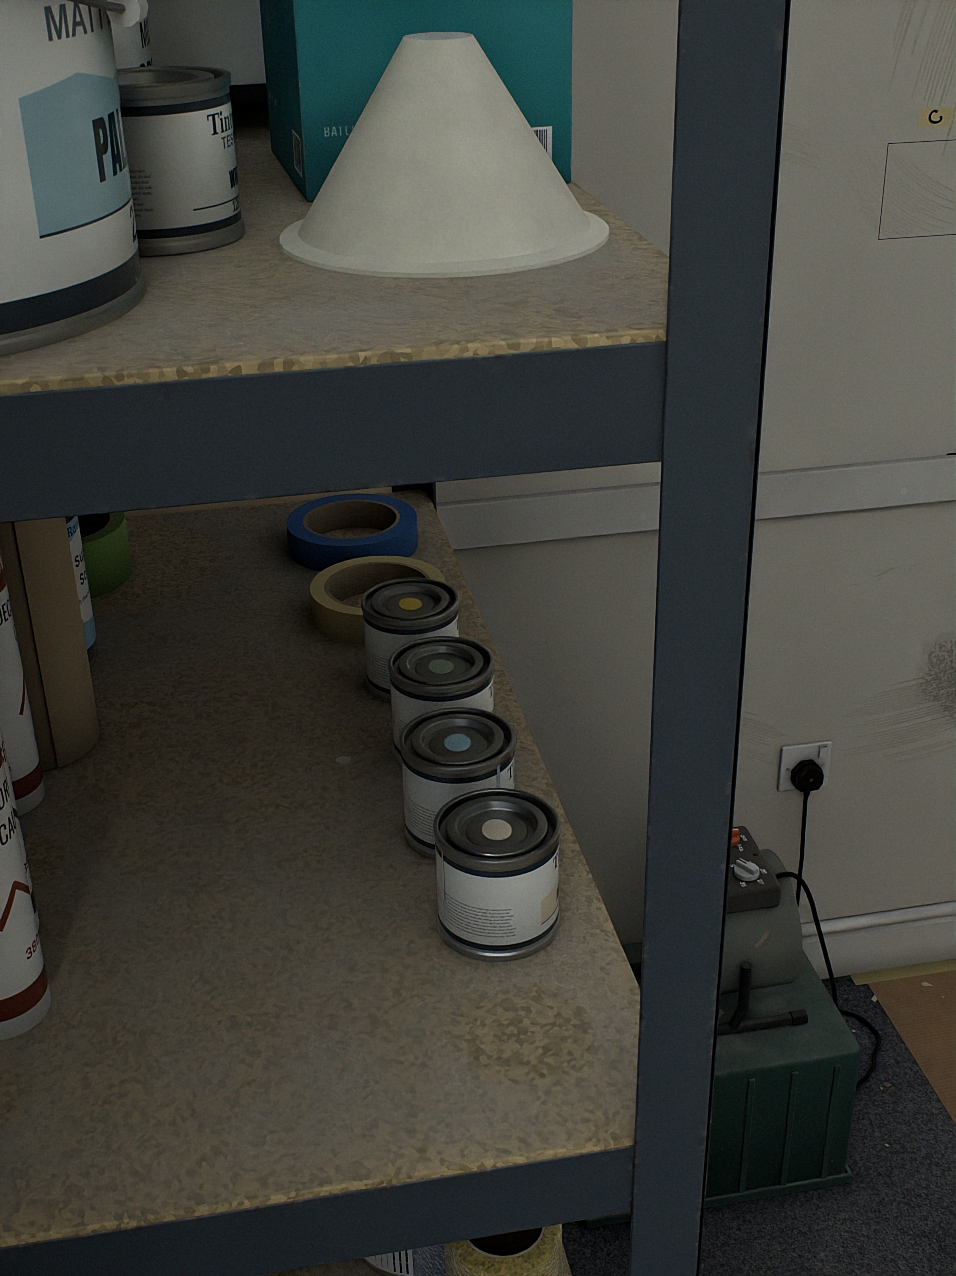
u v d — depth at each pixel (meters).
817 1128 2.165
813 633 2.308
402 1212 0.676
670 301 0.498
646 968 0.632
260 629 1.138
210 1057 0.736
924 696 2.404
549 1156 0.679
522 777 0.950
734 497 0.536
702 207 0.485
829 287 2.050
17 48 0.467
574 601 2.203
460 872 0.775
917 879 2.583
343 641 1.116
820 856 2.518
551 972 0.786
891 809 2.500
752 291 0.502
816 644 2.318
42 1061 0.736
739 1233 2.151
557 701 2.277
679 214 0.485
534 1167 0.679
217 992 0.778
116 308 0.531
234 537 1.290
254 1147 0.684
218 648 1.112
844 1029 2.149
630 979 0.779
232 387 0.487
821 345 2.088
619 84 1.873
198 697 1.049
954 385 2.156
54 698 0.949
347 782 0.949
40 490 0.490
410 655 0.960
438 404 0.503
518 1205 0.689
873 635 2.330
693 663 0.566
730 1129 2.132
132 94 0.583
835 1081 2.120
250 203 0.702
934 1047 2.470
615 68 1.863
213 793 0.942
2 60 0.464
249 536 1.291
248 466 0.500
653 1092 0.667
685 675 0.567
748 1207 2.192
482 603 2.175
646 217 1.958
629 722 2.320
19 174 0.480
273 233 0.646
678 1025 0.651
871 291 2.065
